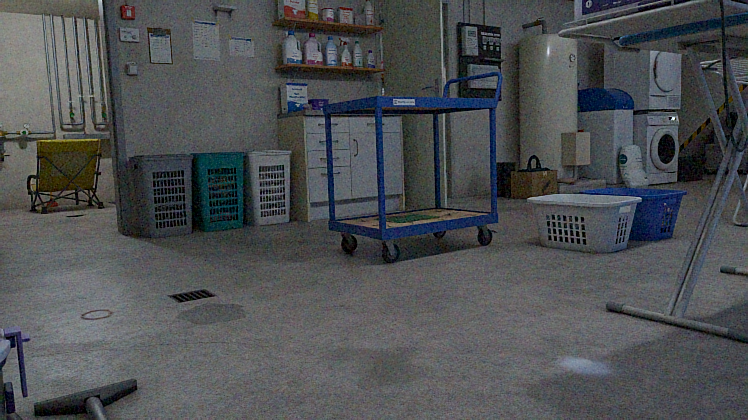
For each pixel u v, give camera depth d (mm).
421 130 4989
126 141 4154
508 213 4573
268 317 1981
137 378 1484
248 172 4371
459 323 1833
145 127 4223
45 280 2728
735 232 3301
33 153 6880
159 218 4034
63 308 2206
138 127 4195
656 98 6474
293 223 4474
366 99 2711
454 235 3587
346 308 2054
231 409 1284
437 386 1364
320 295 2250
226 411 1276
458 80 3407
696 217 3952
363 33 5234
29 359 1657
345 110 2871
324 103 4910
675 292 1767
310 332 1802
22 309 2215
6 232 4613
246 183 4431
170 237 3980
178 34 4316
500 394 1307
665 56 6425
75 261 3199
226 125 4575
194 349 1687
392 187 4988
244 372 1497
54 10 6638
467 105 2970
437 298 2140
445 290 2252
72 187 6416
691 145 8146
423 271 2604
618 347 1570
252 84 4678
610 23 1534
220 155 4166
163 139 4302
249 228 4284
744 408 1196
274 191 4525
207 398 1347
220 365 1552
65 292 2468
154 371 1528
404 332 1766
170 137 4331
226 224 4261
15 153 6775
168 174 4101
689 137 8040
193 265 2953
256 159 4342
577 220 3062
